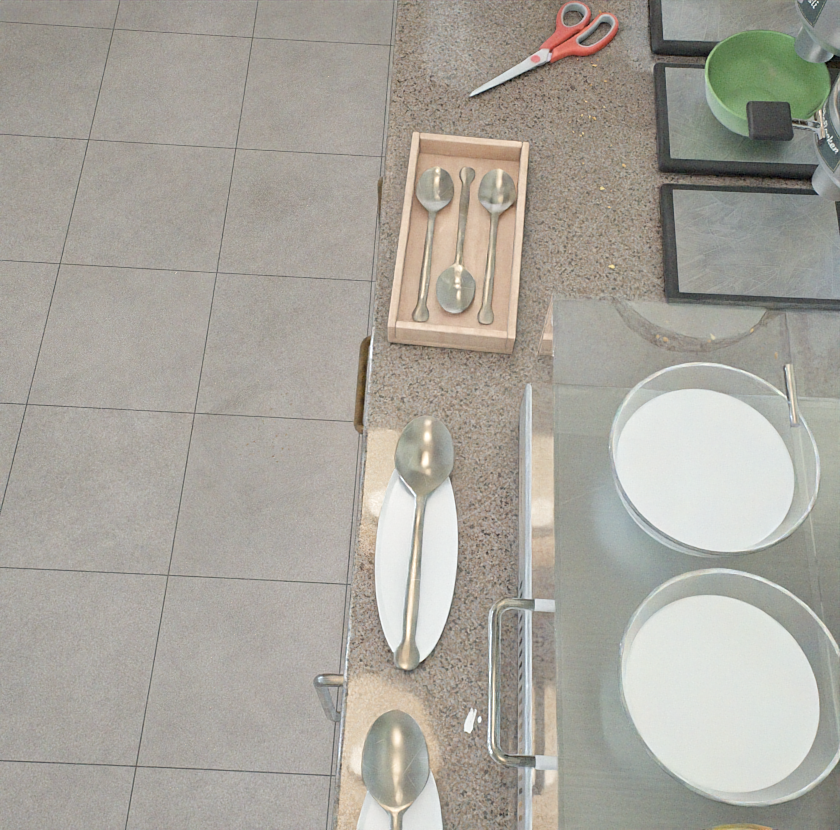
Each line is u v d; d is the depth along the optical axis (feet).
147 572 6.122
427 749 2.818
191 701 5.806
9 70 7.768
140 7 8.068
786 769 2.493
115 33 7.948
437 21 4.065
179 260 7.075
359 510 3.184
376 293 3.526
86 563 6.140
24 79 7.734
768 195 3.663
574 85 3.935
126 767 5.652
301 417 6.576
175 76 7.778
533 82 3.939
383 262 3.577
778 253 3.558
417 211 3.641
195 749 5.696
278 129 7.581
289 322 6.878
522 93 3.915
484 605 3.058
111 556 6.161
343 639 5.967
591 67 3.975
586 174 3.755
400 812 2.749
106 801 5.578
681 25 4.006
